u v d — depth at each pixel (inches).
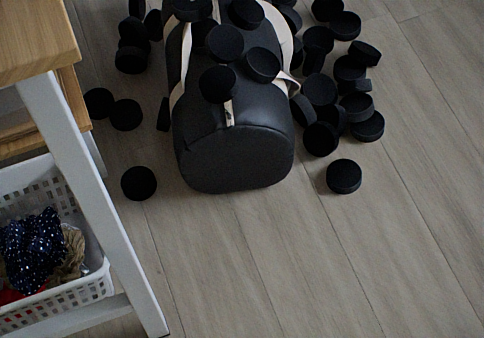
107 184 69.78
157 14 75.17
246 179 66.11
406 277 62.95
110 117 72.22
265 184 67.25
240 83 62.17
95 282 58.06
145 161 70.65
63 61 32.58
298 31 76.83
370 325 61.20
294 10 74.44
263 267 64.44
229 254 65.29
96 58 77.25
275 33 68.73
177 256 65.60
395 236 64.85
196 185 66.19
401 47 74.75
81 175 41.36
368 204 66.56
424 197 66.46
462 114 70.34
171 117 65.52
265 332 61.62
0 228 62.04
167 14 69.64
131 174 68.87
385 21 76.53
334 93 70.03
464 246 63.89
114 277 65.14
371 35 75.79
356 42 73.13
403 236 64.79
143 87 74.94
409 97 71.76
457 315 61.01
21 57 32.11
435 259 63.52
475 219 65.03
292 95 69.79
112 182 69.84
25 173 62.81
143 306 56.48
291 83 68.84
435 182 67.09
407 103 71.45
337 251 64.61
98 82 75.71
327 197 67.23
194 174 64.69
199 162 63.23
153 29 75.22
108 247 48.20
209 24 64.16
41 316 60.13
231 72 61.36
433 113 70.66
